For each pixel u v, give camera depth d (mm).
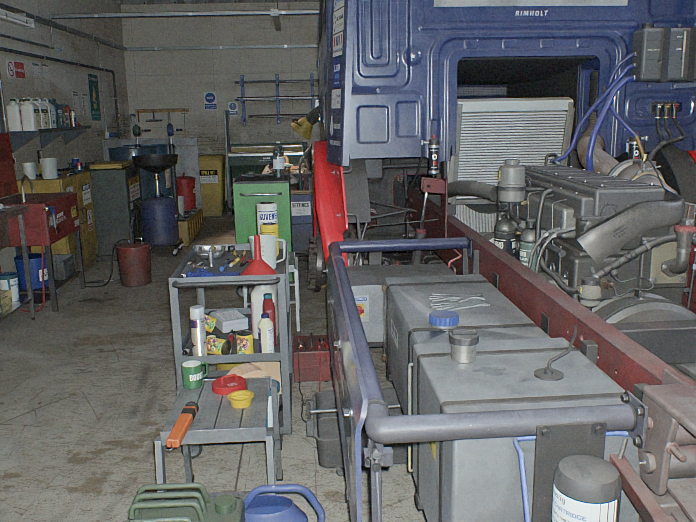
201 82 10693
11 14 5266
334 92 3651
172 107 10745
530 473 1607
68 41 7953
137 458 3181
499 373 1871
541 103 4032
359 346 1963
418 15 3702
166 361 4420
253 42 10612
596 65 3872
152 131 10804
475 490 1607
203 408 2538
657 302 2525
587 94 4125
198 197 9420
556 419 1509
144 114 10739
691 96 3885
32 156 6774
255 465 3099
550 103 4036
